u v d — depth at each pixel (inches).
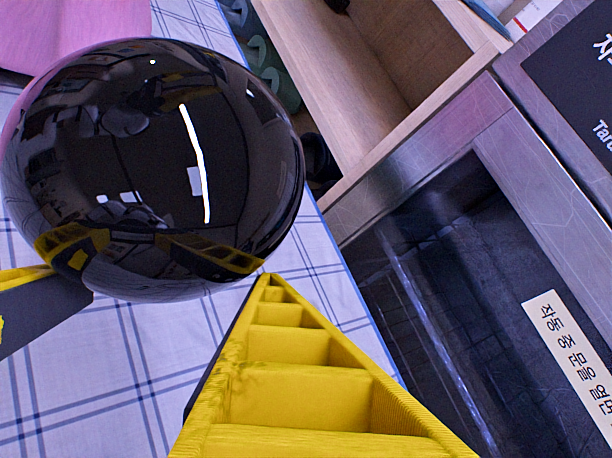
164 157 2.81
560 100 12.76
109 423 7.34
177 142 2.87
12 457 6.29
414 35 31.94
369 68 31.48
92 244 2.71
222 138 3.02
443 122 15.63
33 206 2.73
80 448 6.88
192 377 8.73
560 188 12.88
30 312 3.06
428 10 31.04
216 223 2.90
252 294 3.11
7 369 6.87
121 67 3.05
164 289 2.93
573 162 12.61
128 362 8.11
